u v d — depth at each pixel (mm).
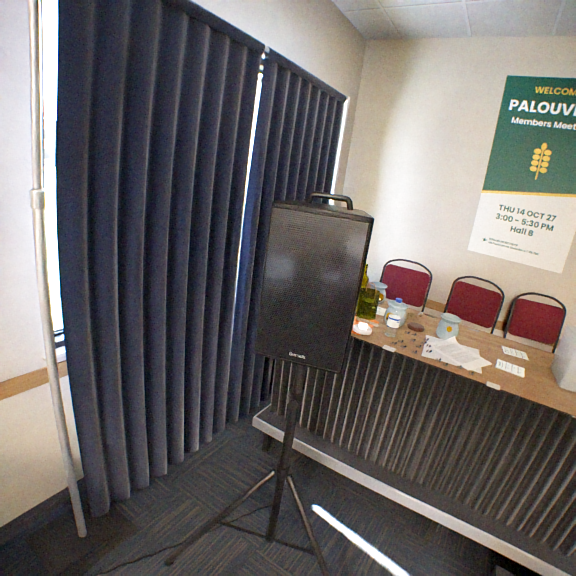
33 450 1476
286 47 2161
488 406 1478
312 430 2077
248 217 2013
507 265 2836
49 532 1521
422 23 2530
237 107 1649
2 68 1005
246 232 2041
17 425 1385
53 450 1568
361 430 1893
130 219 1355
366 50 3069
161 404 1780
